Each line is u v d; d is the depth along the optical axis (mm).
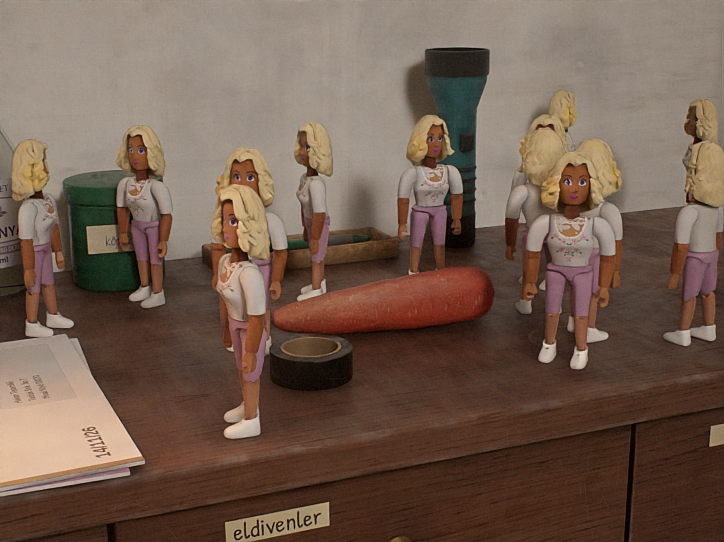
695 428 717
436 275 747
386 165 1020
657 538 728
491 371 676
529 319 778
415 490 643
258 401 582
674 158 1146
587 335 726
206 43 928
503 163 1068
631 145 1121
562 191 659
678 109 1133
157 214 805
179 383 661
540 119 826
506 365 687
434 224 859
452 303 742
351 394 641
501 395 638
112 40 897
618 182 703
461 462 651
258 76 952
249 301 551
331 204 1009
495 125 1054
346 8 968
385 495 636
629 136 1117
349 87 987
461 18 1013
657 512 722
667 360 693
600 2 1066
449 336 743
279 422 602
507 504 672
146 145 785
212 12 923
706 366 682
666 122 1131
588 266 673
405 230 849
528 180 842
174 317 789
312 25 960
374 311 734
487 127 1052
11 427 580
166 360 701
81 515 534
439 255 865
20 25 867
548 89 1067
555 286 679
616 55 1088
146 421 605
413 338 739
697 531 741
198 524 593
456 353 709
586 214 712
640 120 1118
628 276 887
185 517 589
